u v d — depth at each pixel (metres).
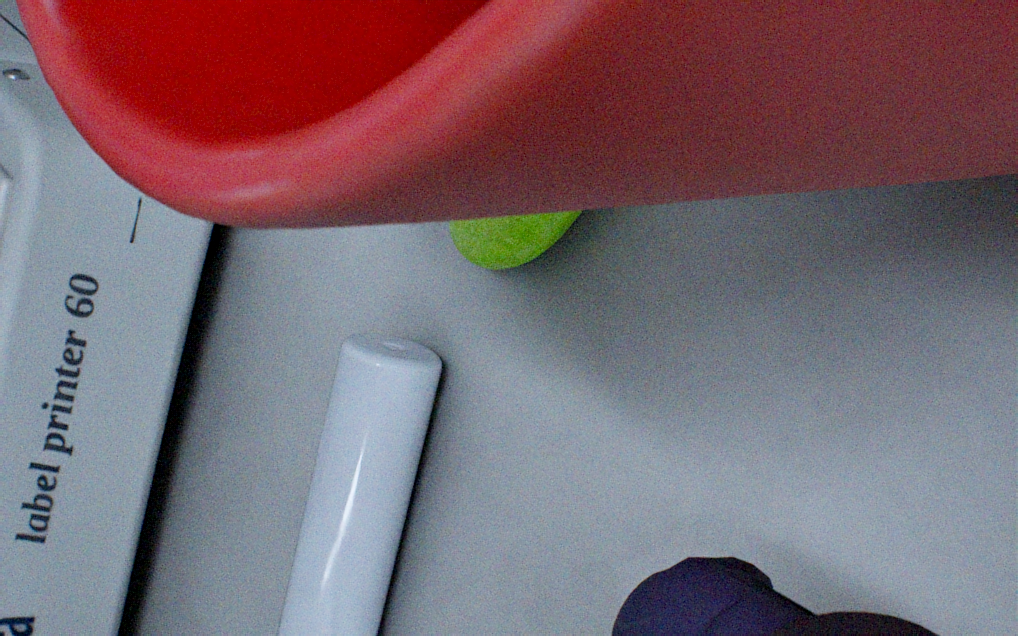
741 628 0.092
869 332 0.166
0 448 0.268
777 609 0.093
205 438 0.289
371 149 0.066
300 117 0.089
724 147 0.075
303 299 0.263
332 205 0.071
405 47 0.109
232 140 0.079
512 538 0.213
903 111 0.078
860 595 0.164
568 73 0.060
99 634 0.296
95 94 0.092
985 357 0.154
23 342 0.263
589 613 0.199
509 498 0.214
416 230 0.237
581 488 0.202
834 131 0.078
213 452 0.286
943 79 0.076
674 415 0.189
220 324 0.287
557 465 0.206
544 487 0.208
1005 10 0.071
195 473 0.292
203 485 0.289
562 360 0.207
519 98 0.061
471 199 0.074
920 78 0.074
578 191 0.077
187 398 0.296
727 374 0.183
